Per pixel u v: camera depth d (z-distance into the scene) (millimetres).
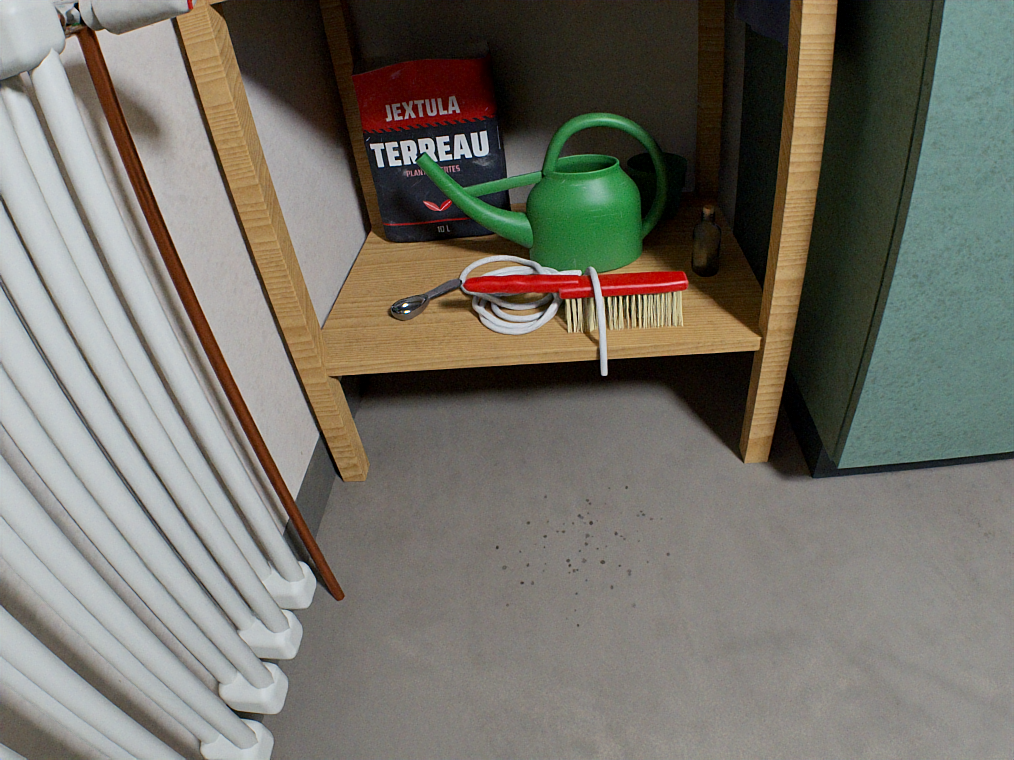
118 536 411
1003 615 646
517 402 1060
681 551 798
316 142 950
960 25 421
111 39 469
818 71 554
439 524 877
